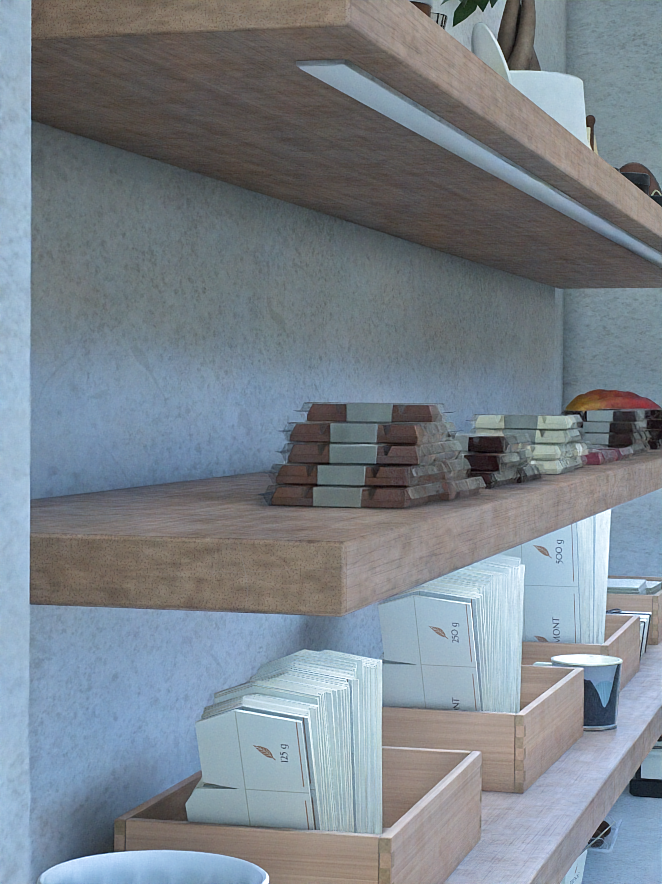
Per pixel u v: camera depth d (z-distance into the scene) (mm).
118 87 1246
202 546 1058
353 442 1390
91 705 1531
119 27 1064
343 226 2211
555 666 2278
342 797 1489
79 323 1498
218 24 1048
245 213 1877
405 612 1930
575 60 3797
